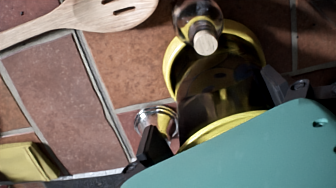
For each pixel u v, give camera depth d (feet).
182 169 0.354
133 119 1.157
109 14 0.877
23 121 1.148
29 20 0.901
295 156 0.257
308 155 0.248
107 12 0.875
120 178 4.442
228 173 0.289
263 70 0.576
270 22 0.946
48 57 0.986
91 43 0.966
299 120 0.314
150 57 1.006
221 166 0.309
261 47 0.963
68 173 1.342
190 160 0.367
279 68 1.050
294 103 0.362
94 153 1.262
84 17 0.872
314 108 0.322
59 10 0.848
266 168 0.263
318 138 0.264
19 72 1.013
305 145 0.265
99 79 1.051
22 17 0.892
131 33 0.953
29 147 1.181
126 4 0.861
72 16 0.861
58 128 1.174
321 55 1.023
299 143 0.273
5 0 0.851
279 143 0.291
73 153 1.260
